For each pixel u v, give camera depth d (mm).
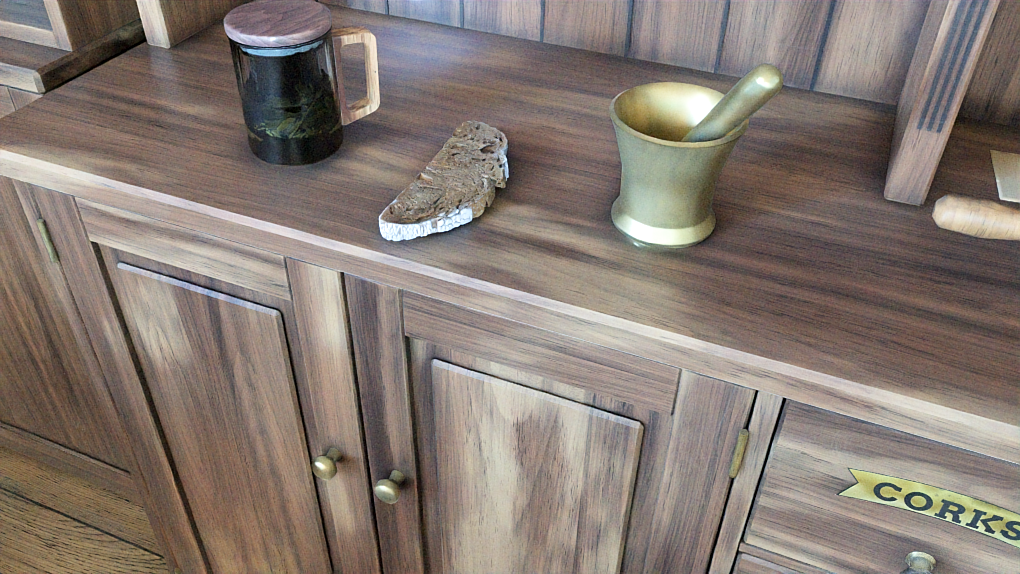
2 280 1213
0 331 1303
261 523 1067
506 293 634
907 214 716
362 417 858
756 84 561
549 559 865
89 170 756
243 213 706
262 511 1047
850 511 663
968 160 787
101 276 886
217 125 822
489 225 697
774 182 753
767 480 678
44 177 772
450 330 724
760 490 690
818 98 882
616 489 761
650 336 601
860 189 746
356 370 817
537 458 780
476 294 644
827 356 580
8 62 927
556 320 627
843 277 648
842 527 676
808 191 742
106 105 852
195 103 857
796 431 638
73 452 1454
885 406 557
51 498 1581
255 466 991
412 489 885
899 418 558
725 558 755
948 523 631
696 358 596
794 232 694
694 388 653
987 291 637
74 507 1566
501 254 666
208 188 735
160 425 1036
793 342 591
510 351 710
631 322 606
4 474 1622
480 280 641
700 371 601
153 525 1192
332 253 680
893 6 820
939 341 593
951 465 600
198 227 727
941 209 638
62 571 1463
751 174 763
